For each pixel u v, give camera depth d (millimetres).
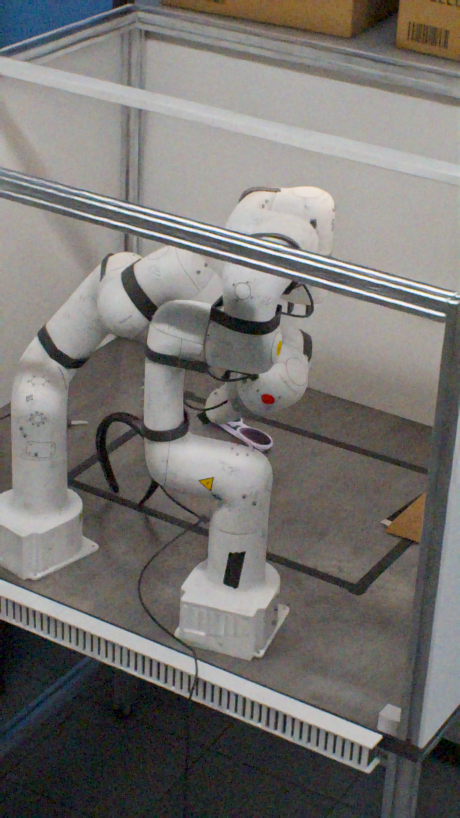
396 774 2259
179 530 2629
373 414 2987
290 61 2817
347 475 2798
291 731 2268
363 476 2797
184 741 3564
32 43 2711
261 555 2340
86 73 2880
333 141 2312
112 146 3012
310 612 2452
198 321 2189
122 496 2710
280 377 2409
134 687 3596
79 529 2537
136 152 3028
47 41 2721
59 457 2469
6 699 3662
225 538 2312
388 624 2434
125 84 2975
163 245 3111
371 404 3006
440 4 2891
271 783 3460
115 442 2861
